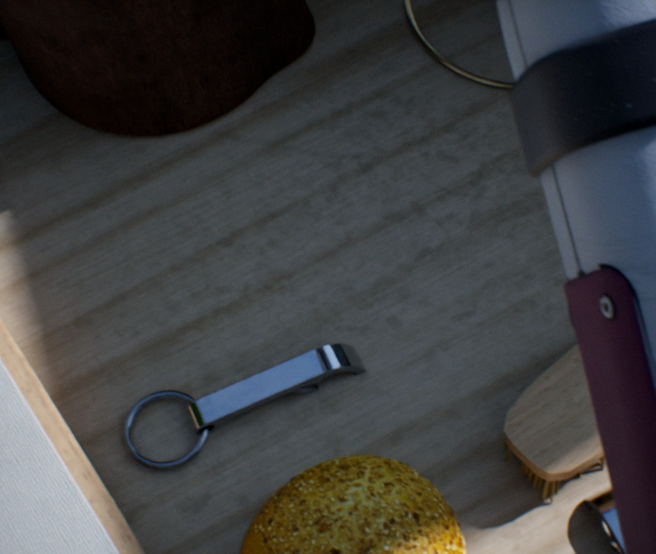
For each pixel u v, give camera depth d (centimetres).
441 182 72.9
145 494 67.1
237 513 66.6
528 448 64.5
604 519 64.7
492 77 75.2
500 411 68.1
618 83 28.9
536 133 31.2
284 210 72.6
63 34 68.1
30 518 64.7
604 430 31.9
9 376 67.4
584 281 30.8
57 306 71.0
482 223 71.9
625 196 29.2
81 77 71.0
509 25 32.1
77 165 74.0
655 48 28.6
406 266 71.2
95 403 69.0
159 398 68.7
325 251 71.6
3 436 66.2
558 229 32.3
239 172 73.5
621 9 28.9
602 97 29.0
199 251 71.9
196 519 66.6
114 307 70.9
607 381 30.8
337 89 75.2
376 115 74.5
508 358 69.1
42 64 71.8
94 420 68.6
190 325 70.4
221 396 67.8
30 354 70.1
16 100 75.7
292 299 70.7
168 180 73.5
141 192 73.3
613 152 29.3
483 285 70.6
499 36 76.1
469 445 67.5
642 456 29.8
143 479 67.4
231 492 67.0
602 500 65.2
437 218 72.1
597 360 31.2
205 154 74.0
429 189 72.8
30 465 65.6
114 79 70.6
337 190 72.9
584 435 64.4
